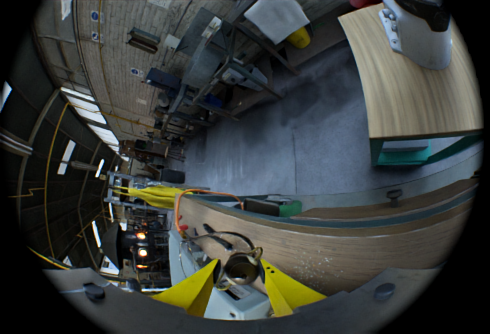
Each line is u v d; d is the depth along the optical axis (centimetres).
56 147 216.1
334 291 6.9
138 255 241.2
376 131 17.1
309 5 95.6
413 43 7.8
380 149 23.1
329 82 98.9
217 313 10.7
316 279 9.6
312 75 114.4
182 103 176.4
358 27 20.5
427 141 24.3
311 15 106.8
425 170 30.3
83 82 286.5
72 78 208.8
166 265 314.3
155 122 345.5
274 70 160.8
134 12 91.9
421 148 28.2
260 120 158.1
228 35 136.9
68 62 160.0
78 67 208.1
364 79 19.9
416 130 10.7
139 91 242.9
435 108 7.3
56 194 208.5
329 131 91.9
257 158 145.8
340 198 60.1
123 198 149.9
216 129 244.7
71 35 113.9
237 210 32.8
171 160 521.5
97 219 687.4
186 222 44.0
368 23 18.0
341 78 90.1
